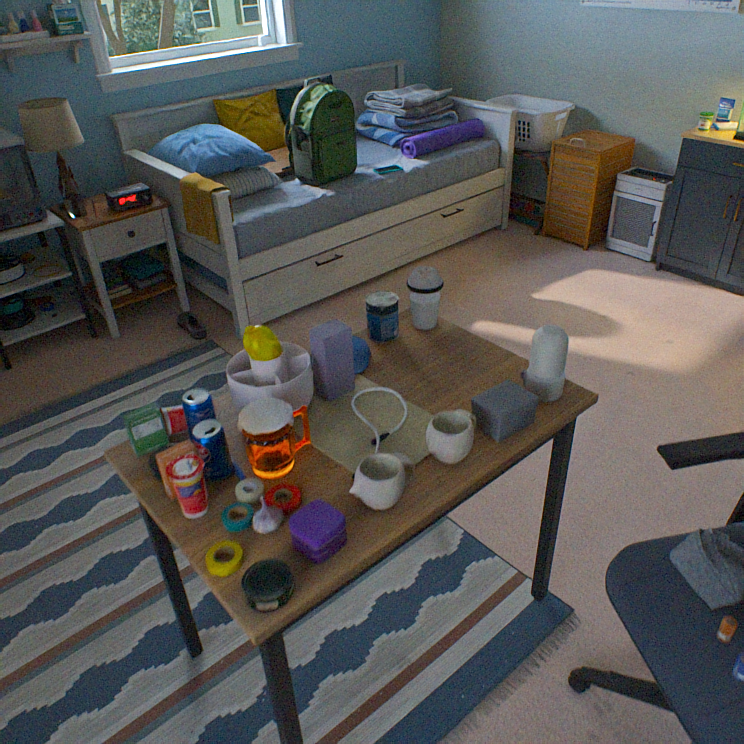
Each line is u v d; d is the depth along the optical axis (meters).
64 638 1.915
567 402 1.522
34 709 1.741
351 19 4.157
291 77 4.048
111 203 3.138
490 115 4.041
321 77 4.087
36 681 1.807
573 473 2.399
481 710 1.693
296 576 1.145
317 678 1.779
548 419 1.473
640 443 2.519
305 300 3.458
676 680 1.281
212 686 1.774
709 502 2.253
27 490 2.440
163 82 3.550
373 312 1.729
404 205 3.649
